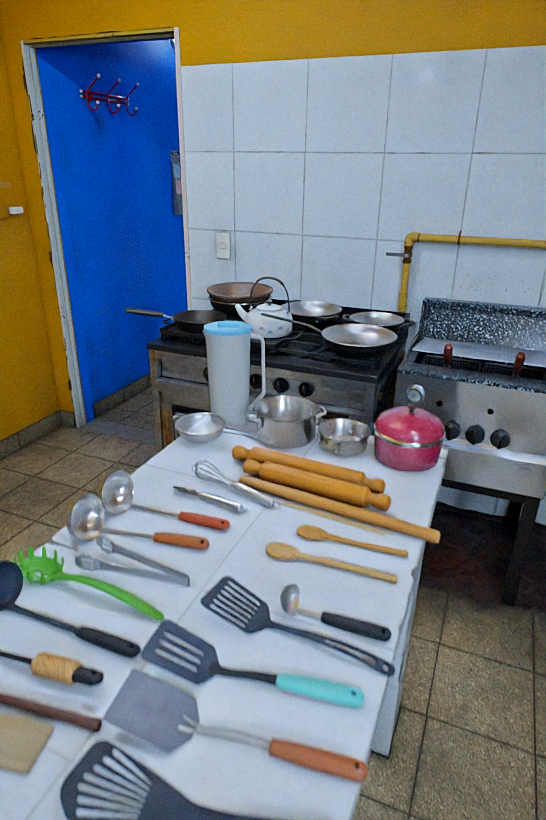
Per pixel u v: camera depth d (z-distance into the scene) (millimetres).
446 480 1999
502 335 2175
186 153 2504
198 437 1415
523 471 1863
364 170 2242
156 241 3864
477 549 2393
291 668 818
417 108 2089
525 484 1876
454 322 2234
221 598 947
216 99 2363
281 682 778
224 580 939
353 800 649
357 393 1979
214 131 2418
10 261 2915
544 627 1993
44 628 882
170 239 4019
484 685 1769
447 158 2112
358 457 1409
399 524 1109
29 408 3211
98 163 3211
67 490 2785
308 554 1038
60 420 3449
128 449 3189
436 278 2290
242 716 746
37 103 2741
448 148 2099
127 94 3339
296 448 1449
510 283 2190
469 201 2138
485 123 2024
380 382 1978
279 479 1253
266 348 2054
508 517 2518
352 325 2136
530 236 2102
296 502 1210
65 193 3016
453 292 2285
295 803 645
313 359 2107
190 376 2234
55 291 3106
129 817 617
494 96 1983
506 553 2370
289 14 2141
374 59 2083
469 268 2228
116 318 3601
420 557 1097
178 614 913
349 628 873
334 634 878
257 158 2390
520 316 2144
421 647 1905
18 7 2559
